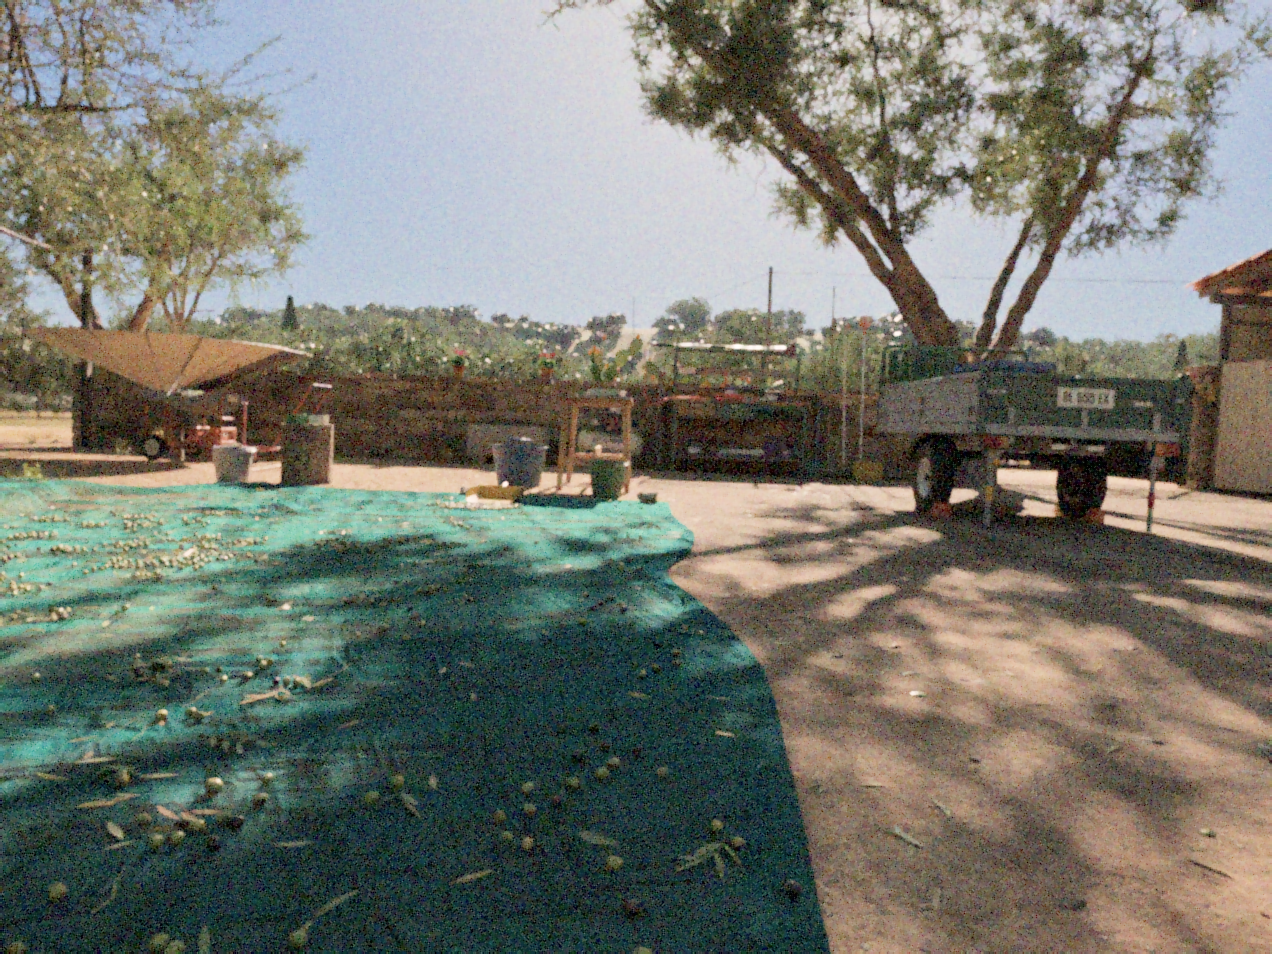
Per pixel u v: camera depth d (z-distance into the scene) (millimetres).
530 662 1743
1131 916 868
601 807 1090
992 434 4857
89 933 758
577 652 1836
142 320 11260
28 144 4338
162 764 1147
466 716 1407
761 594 2600
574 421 7062
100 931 763
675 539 3752
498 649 1832
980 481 9263
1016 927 849
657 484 7379
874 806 1132
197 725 1301
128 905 809
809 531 4315
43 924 765
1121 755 1334
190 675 1545
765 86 6665
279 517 3947
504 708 1455
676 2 5844
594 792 1135
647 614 2236
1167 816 1111
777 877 924
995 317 9756
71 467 6607
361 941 788
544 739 1320
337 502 4741
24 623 1857
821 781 1212
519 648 1847
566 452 10069
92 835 939
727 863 957
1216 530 5156
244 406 8477
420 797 1094
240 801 1051
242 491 5093
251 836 965
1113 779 1236
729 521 4631
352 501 4830
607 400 6205
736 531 4202
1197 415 10099
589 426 9580
